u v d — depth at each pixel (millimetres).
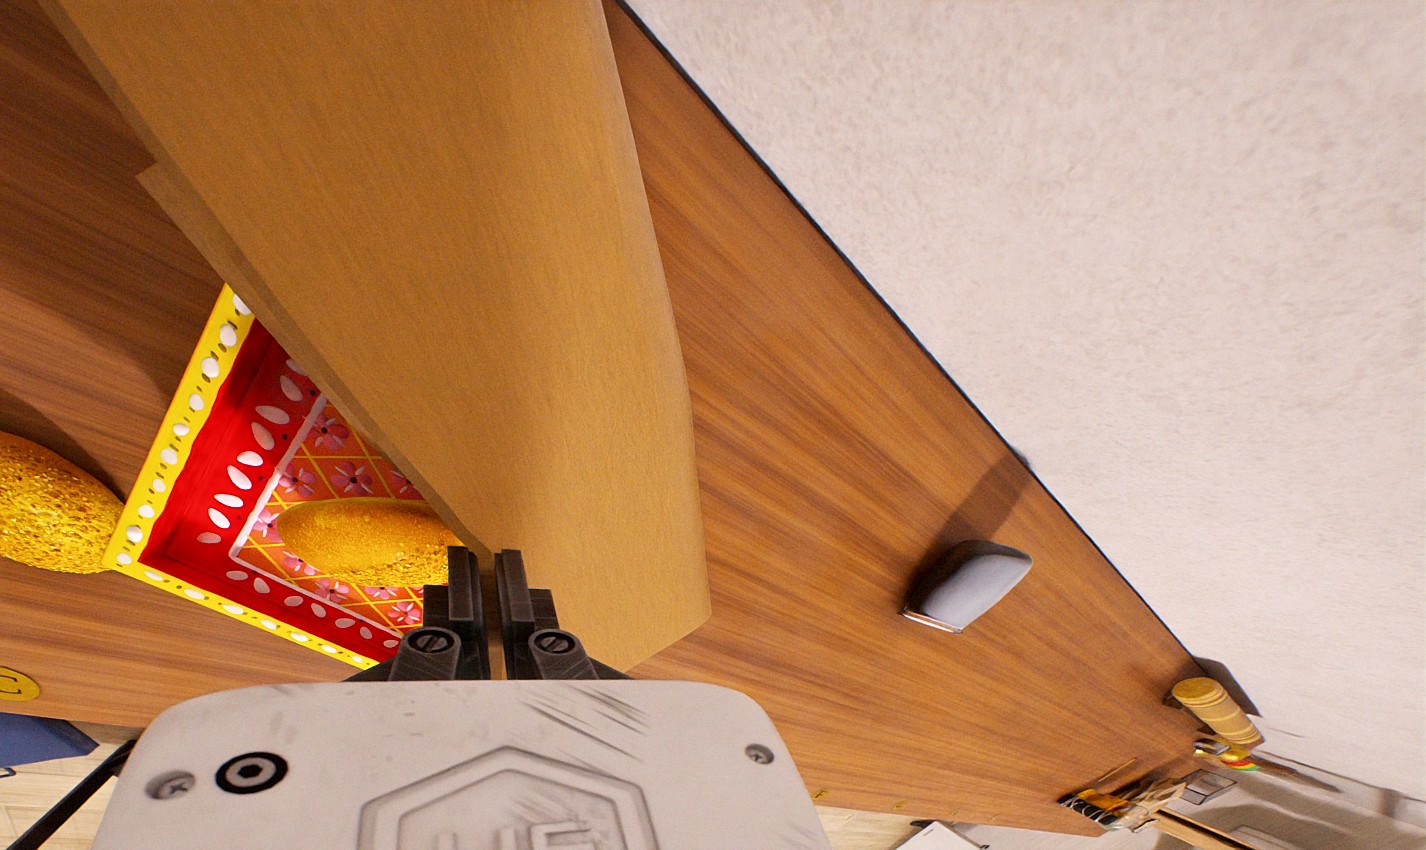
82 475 218
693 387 276
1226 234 178
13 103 159
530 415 124
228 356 151
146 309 198
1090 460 348
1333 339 200
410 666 92
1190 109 149
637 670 420
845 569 406
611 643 197
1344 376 213
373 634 251
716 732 78
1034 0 140
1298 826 1947
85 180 173
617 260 124
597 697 77
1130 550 465
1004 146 178
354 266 85
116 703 309
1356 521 301
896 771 714
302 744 63
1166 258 194
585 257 118
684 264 236
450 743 66
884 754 664
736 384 281
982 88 164
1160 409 274
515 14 91
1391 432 231
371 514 158
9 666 277
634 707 77
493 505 124
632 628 202
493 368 112
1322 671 581
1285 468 281
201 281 197
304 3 72
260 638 306
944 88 168
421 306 95
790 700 514
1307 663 575
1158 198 175
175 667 304
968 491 385
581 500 150
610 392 139
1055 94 158
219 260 130
